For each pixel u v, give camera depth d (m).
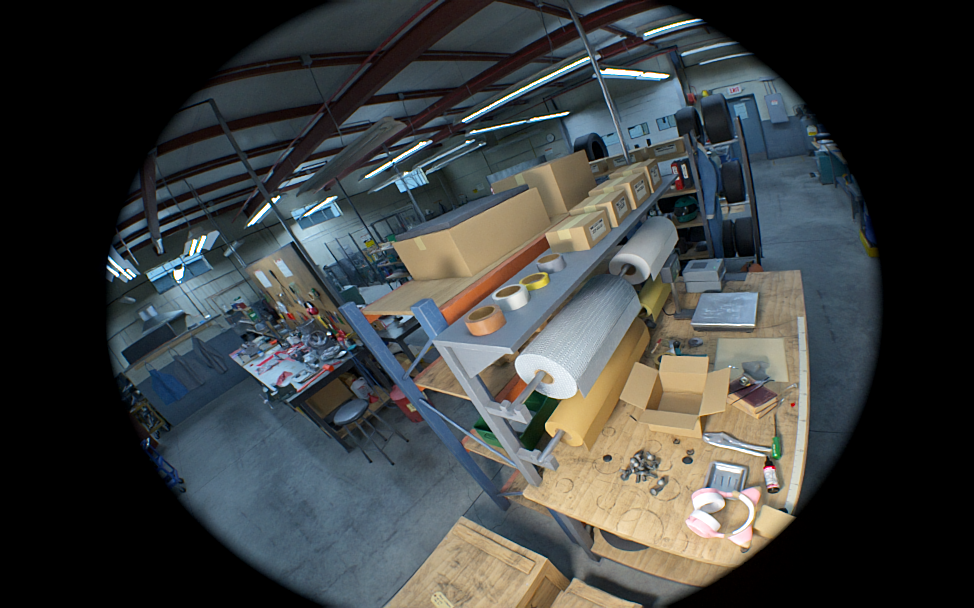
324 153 7.467
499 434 1.116
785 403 1.152
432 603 1.210
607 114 9.596
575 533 1.407
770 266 3.517
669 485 1.064
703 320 1.708
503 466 2.435
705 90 7.610
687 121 2.988
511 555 1.319
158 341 5.687
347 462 3.085
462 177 14.385
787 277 1.860
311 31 2.525
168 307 7.842
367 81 3.947
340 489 2.761
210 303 8.621
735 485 0.958
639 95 8.766
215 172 5.227
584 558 1.621
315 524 2.449
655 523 0.962
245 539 2.440
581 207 1.372
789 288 1.760
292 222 10.280
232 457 3.872
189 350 5.987
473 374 0.981
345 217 11.578
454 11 2.811
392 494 2.528
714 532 0.812
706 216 2.989
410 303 1.253
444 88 6.296
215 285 8.718
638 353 1.500
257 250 9.540
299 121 4.831
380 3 2.508
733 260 3.961
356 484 2.761
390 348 4.803
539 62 6.205
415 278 1.566
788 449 0.986
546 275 1.039
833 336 2.271
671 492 1.038
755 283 1.941
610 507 1.073
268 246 9.768
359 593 1.766
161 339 5.730
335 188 11.295
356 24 2.751
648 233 1.750
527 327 0.814
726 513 0.895
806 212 4.380
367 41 3.240
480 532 1.492
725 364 1.465
